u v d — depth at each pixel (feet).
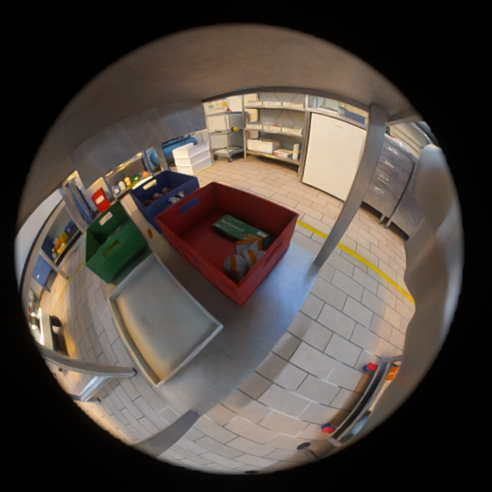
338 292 2.209
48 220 0.790
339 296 2.158
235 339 1.172
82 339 1.411
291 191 4.347
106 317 1.980
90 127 0.261
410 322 0.184
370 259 2.546
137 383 1.228
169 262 1.753
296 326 1.958
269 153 5.308
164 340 1.131
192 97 0.833
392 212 2.625
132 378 1.269
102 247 1.291
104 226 2.018
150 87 0.272
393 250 2.604
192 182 2.066
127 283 1.481
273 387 1.366
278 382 1.412
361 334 1.604
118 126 0.603
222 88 0.682
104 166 0.746
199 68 0.236
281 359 1.653
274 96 3.641
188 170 5.661
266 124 4.370
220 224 1.932
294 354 1.675
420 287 0.213
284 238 1.322
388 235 2.982
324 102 2.393
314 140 3.156
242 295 1.130
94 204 4.719
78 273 2.699
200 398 0.770
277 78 0.407
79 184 2.888
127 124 0.665
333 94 0.408
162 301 1.405
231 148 6.527
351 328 1.735
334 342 1.663
